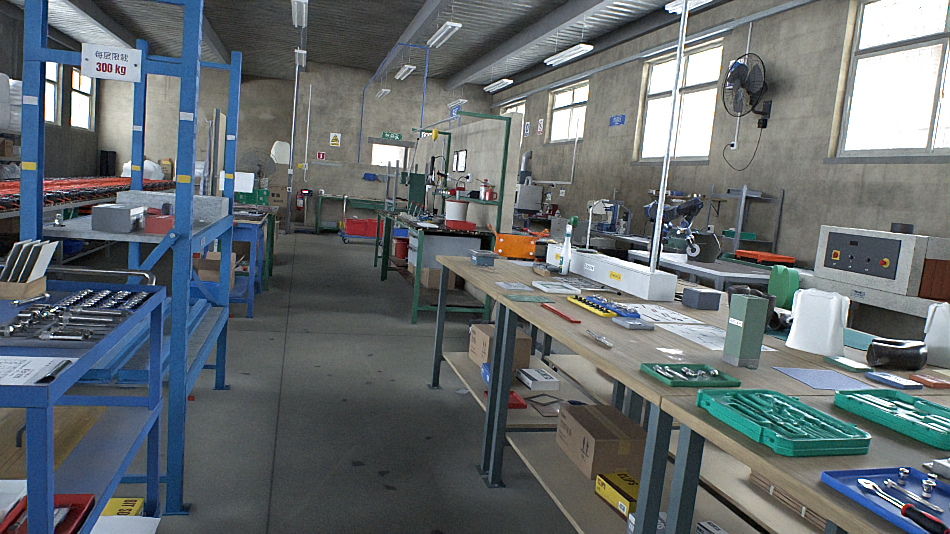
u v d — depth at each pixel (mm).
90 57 1935
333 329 5102
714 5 7323
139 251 3332
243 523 2192
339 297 6461
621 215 9325
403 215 6814
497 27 10223
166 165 17411
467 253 5680
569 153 11284
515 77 14154
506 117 5510
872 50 5369
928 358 2034
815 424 1238
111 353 2308
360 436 3044
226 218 3101
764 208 6433
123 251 8112
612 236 7943
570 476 2321
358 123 15392
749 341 1760
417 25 9721
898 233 4080
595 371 3782
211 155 6135
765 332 2315
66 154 14984
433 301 5760
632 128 9155
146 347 2561
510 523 2374
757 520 2125
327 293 6614
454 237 5628
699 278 6613
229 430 2957
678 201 7285
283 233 12297
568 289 2866
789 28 6215
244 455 2716
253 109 18178
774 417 1259
